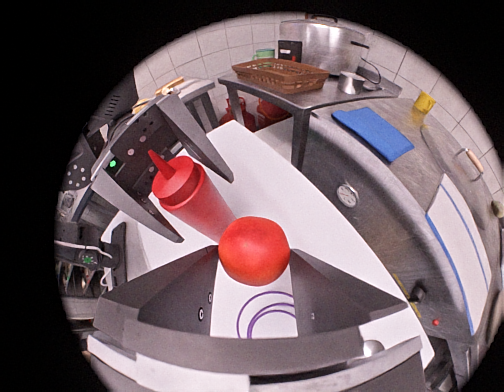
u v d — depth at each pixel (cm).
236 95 52.6
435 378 52.2
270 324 23.6
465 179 19.6
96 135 5.6
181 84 39.4
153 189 9.8
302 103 30.6
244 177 30.2
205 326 7.4
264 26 30.3
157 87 39.6
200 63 43.2
